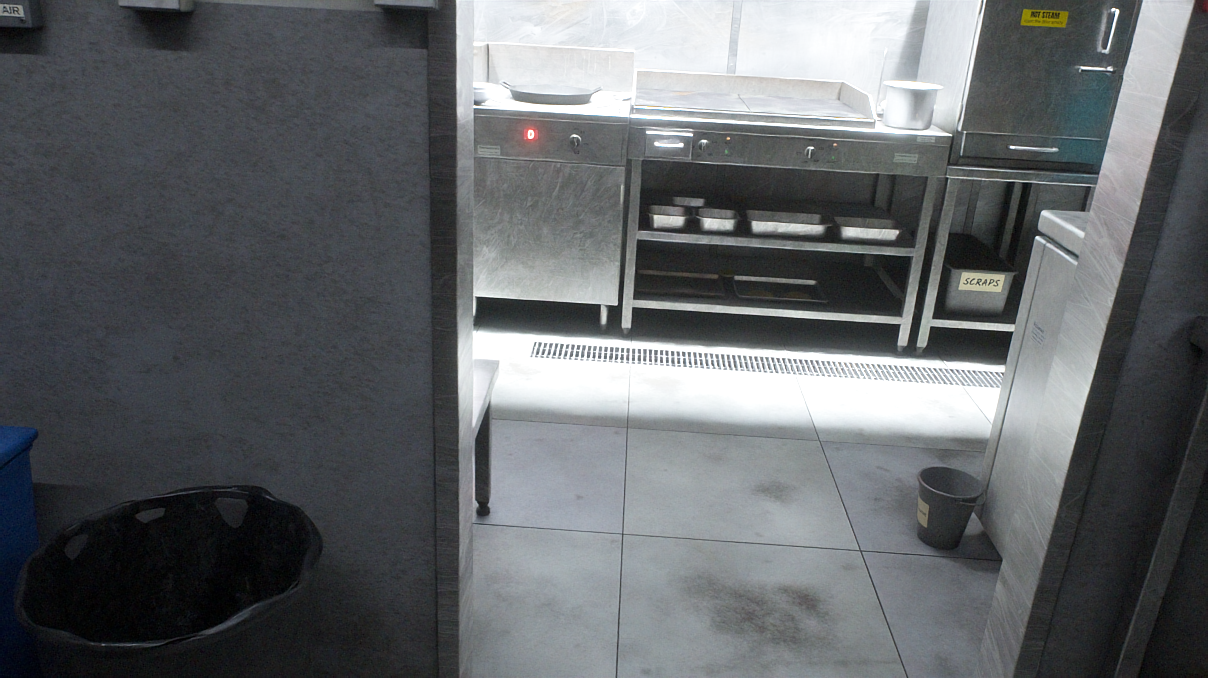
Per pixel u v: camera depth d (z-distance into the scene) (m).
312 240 1.377
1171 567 1.446
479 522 2.383
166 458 1.526
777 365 3.468
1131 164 1.322
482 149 3.387
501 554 2.258
